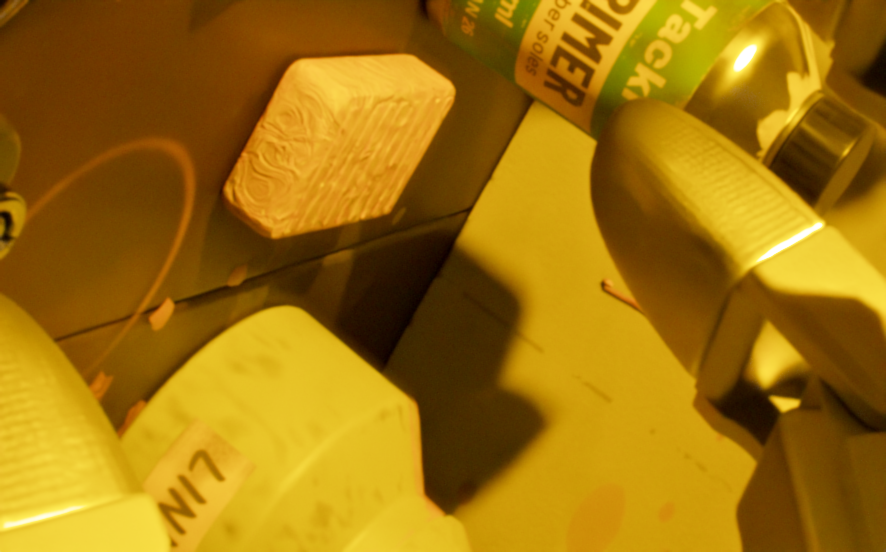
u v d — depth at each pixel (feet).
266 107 1.717
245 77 1.647
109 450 0.523
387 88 1.756
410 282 2.341
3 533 0.489
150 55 1.488
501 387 2.378
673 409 2.287
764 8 1.764
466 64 2.066
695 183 0.750
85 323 1.666
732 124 1.738
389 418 1.950
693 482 2.288
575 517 2.357
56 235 1.530
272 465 1.848
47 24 1.339
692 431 2.281
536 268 2.339
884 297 0.718
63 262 1.566
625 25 1.752
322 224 1.792
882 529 0.650
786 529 0.675
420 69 1.862
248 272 1.904
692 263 0.738
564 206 2.314
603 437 2.329
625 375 2.308
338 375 1.946
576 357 2.331
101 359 1.736
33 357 0.537
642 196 0.758
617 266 0.788
